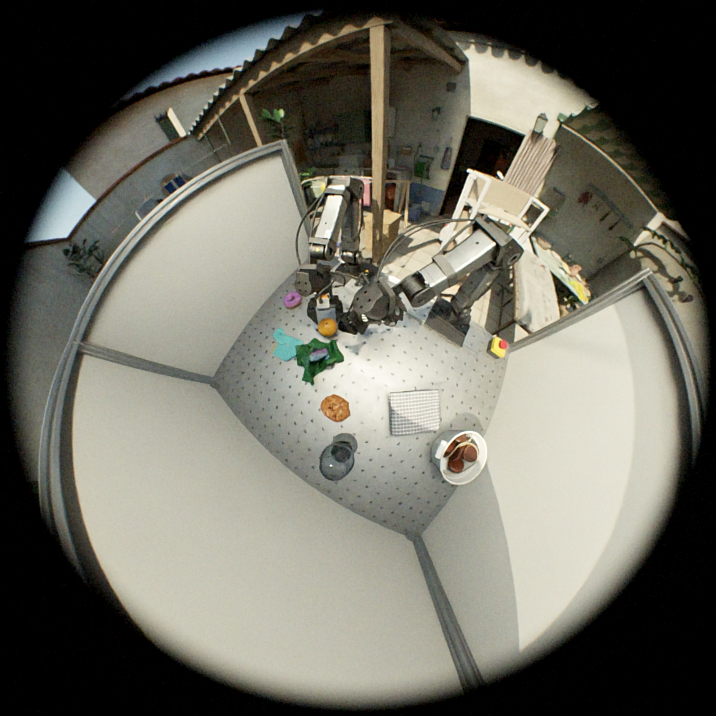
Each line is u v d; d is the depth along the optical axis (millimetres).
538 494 147
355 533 308
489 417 474
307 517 297
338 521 335
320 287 406
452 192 2916
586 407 134
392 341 590
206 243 300
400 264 1800
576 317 203
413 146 1149
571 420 162
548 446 193
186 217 196
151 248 160
